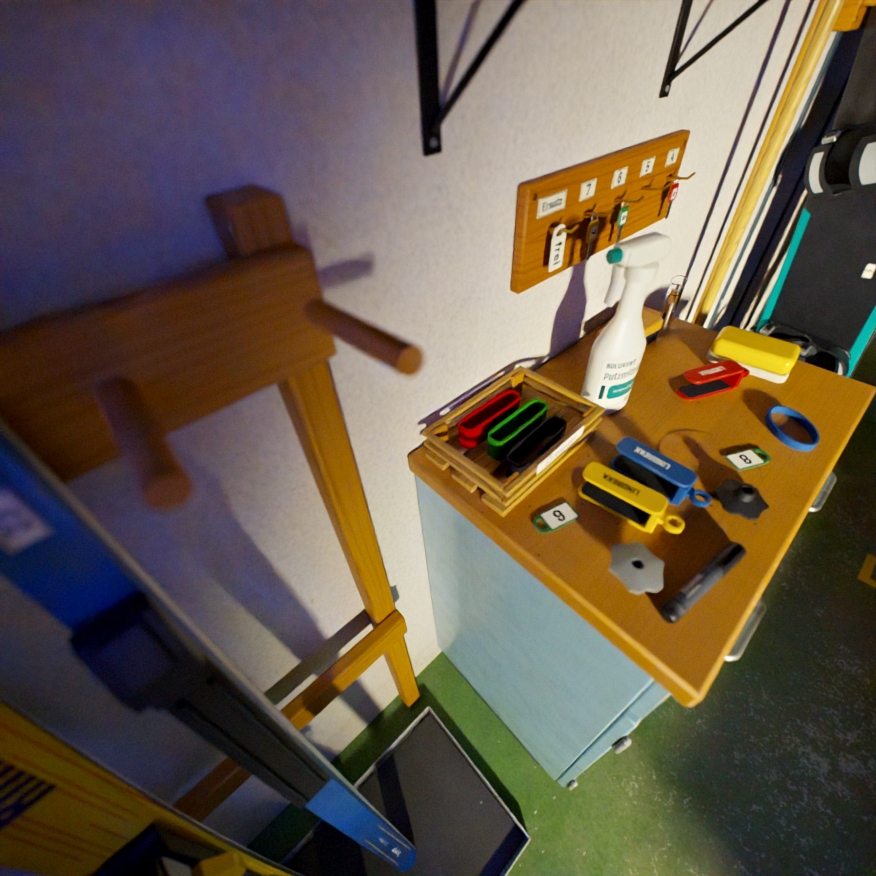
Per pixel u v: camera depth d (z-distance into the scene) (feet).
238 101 0.921
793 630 3.931
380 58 1.073
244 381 1.003
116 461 1.117
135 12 0.759
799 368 2.333
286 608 1.952
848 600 4.107
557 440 1.857
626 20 1.589
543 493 1.790
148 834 1.260
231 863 1.418
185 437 1.215
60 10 0.702
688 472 1.678
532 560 1.579
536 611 1.829
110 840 1.215
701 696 1.242
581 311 2.497
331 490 1.535
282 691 2.301
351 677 2.267
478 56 1.023
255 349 0.983
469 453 1.976
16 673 1.217
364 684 3.049
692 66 2.033
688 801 3.109
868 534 4.607
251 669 2.001
